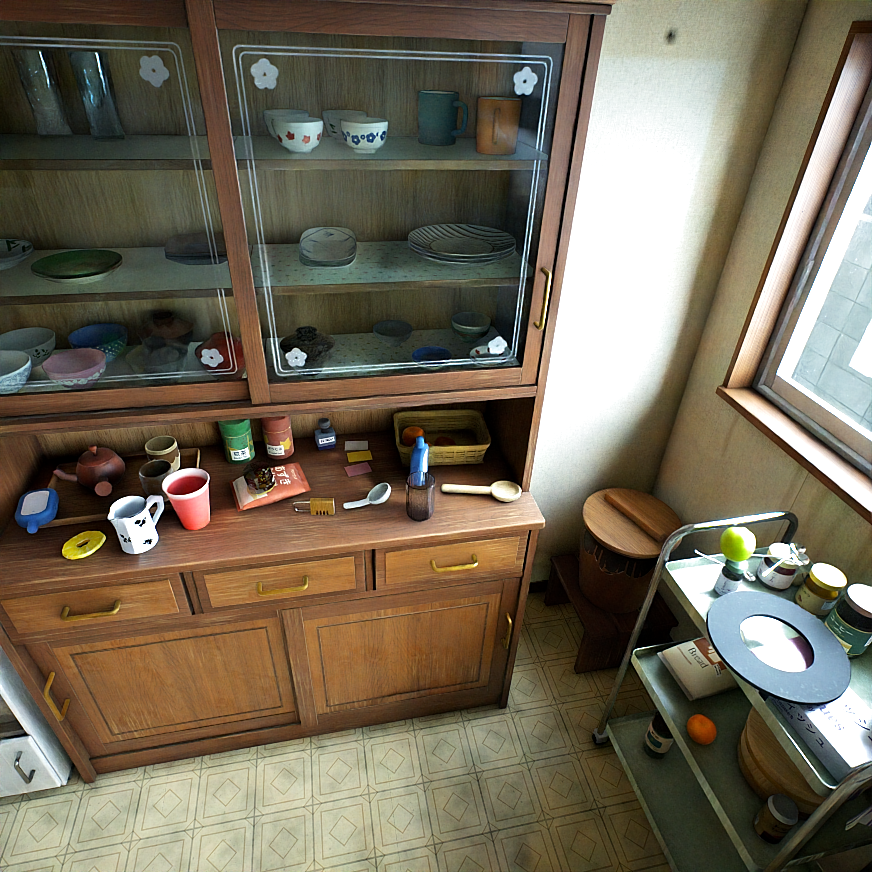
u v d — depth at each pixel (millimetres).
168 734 1578
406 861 1458
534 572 2123
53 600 1191
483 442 1533
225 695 1537
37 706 1441
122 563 1192
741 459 1559
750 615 1118
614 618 1833
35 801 1543
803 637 1087
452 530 1304
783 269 1404
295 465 1449
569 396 1704
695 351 1704
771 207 1386
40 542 1233
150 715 1521
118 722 1511
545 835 1516
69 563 1188
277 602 1330
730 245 1531
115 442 1482
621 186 1384
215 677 1488
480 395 1236
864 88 1197
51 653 1321
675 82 1278
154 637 1363
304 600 1353
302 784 1600
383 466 1491
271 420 1432
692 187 1421
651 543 1675
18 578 1151
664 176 1392
